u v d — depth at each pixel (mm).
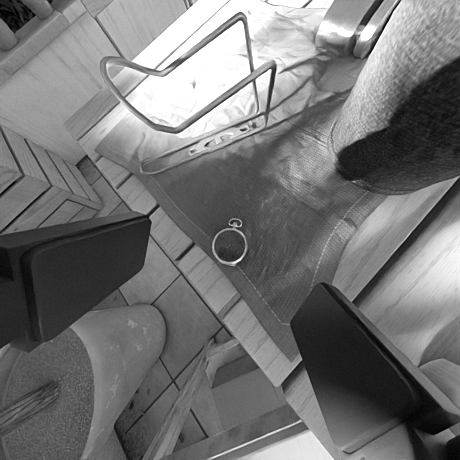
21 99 910
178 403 397
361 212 114
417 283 98
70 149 1215
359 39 132
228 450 239
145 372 606
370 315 99
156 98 195
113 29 979
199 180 150
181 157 162
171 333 797
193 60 201
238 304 116
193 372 519
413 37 59
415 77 61
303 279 108
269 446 218
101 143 193
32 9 794
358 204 116
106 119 208
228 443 248
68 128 220
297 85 157
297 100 153
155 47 231
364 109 86
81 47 939
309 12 181
